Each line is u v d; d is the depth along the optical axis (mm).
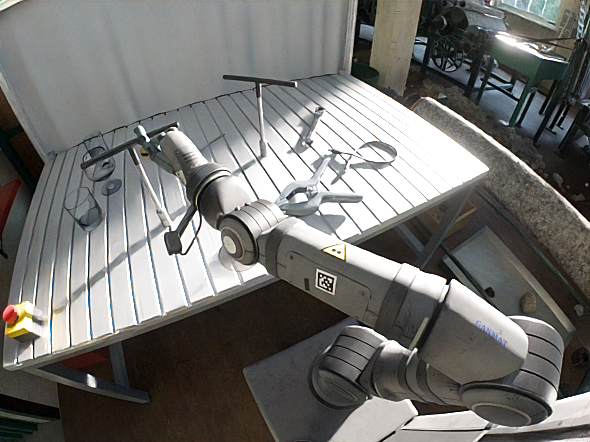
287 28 1018
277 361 543
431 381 227
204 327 1197
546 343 150
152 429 860
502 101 3118
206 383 1022
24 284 494
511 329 164
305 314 1249
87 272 536
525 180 799
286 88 1145
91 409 870
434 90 1502
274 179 733
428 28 3030
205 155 813
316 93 1107
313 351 557
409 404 466
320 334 584
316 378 446
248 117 967
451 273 1324
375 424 444
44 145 830
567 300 1167
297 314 1250
